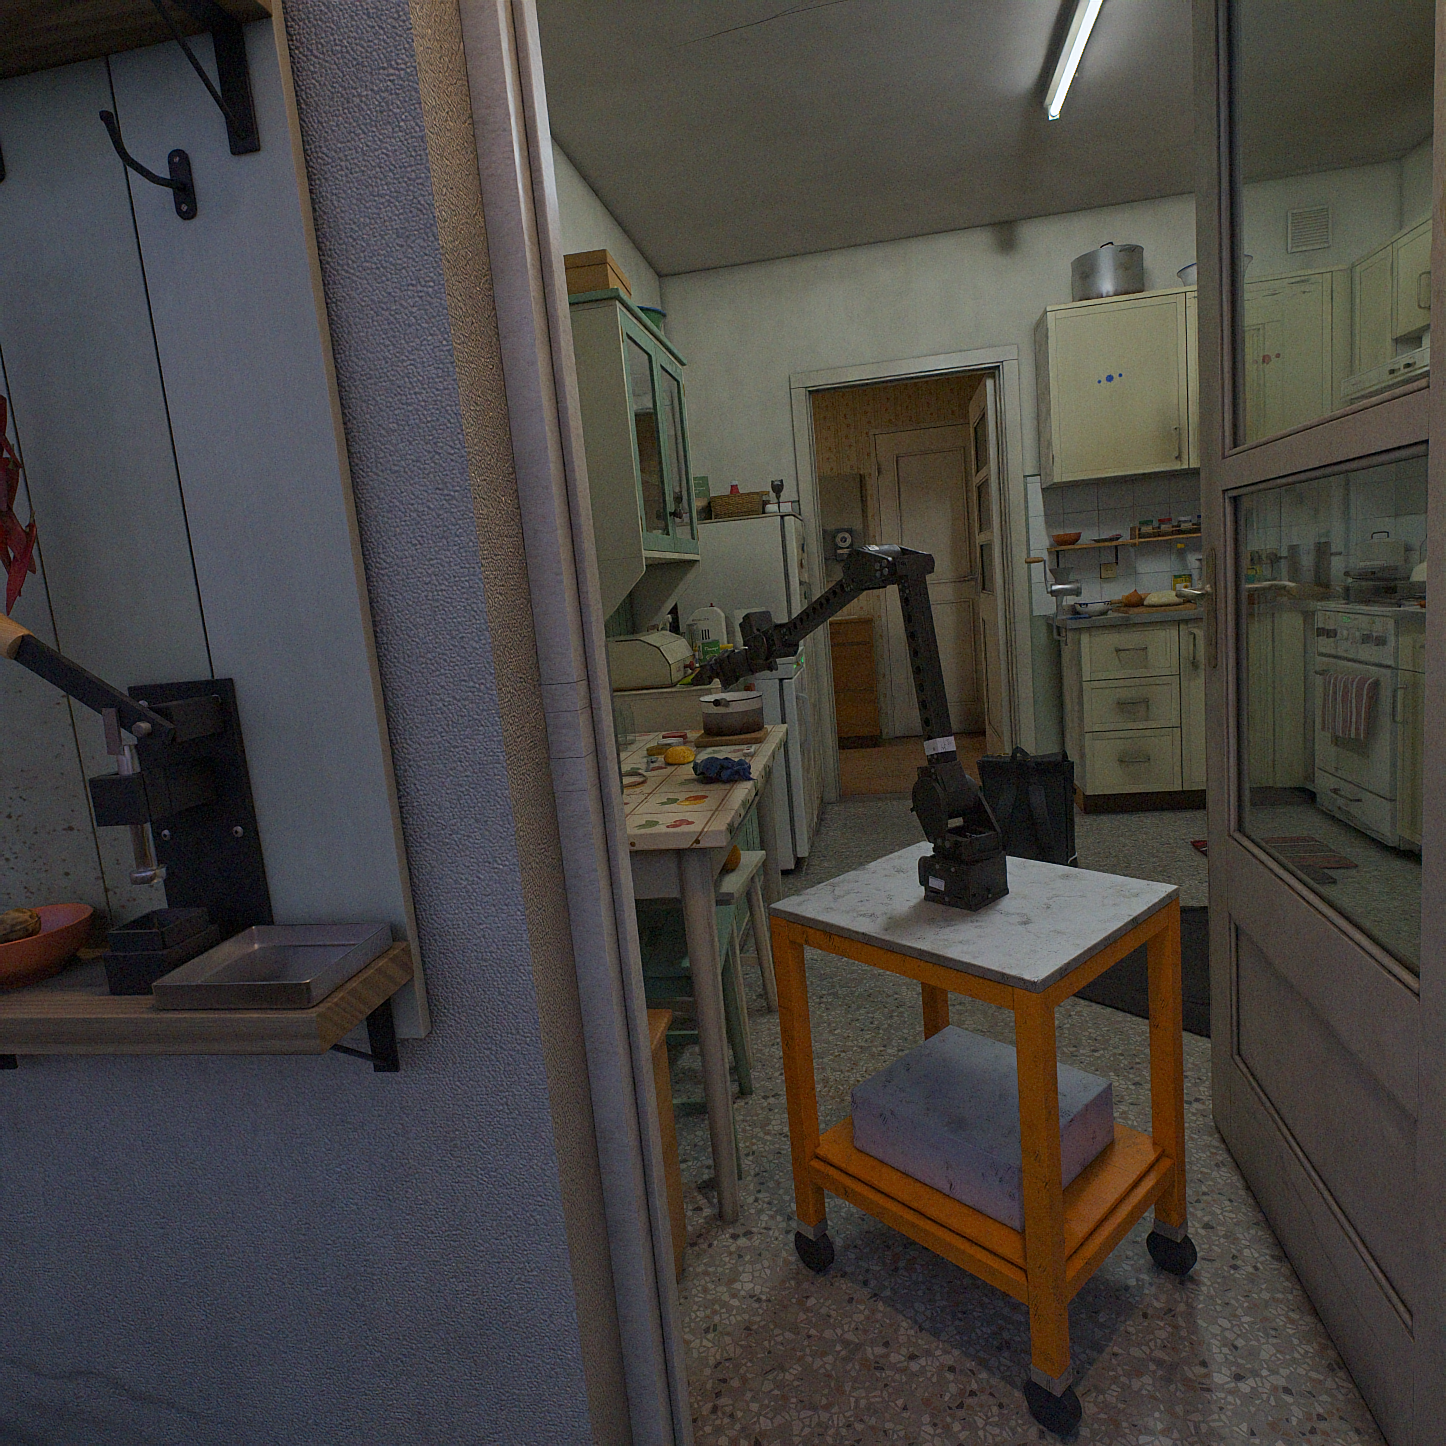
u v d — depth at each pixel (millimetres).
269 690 788
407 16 702
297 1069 870
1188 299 3724
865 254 4214
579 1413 875
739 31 2489
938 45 2646
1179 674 3814
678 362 3219
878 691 6222
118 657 808
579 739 875
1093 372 3830
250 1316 926
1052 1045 1133
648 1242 976
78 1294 961
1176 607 3786
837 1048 2234
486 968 818
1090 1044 2145
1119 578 4235
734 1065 2201
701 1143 1905
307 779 795
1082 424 3868
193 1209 917
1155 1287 1426
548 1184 841
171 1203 921
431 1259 877
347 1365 914
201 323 746
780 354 4347
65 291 763
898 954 1265
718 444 4462
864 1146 1468
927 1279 1485
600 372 2504
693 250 4076
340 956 771
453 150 761
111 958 735
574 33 2430
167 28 699
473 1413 896
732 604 3968
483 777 789
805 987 1461
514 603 824
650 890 1586
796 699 3465
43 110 741
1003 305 4147
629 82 2687
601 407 2518
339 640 769
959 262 4151
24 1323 981
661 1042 1457
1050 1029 1127
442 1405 901
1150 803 3973
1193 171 3722
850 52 2640
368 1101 861
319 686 779
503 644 795
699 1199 1731
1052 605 4304
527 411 834
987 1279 1240
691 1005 2208
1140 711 3854
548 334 856
